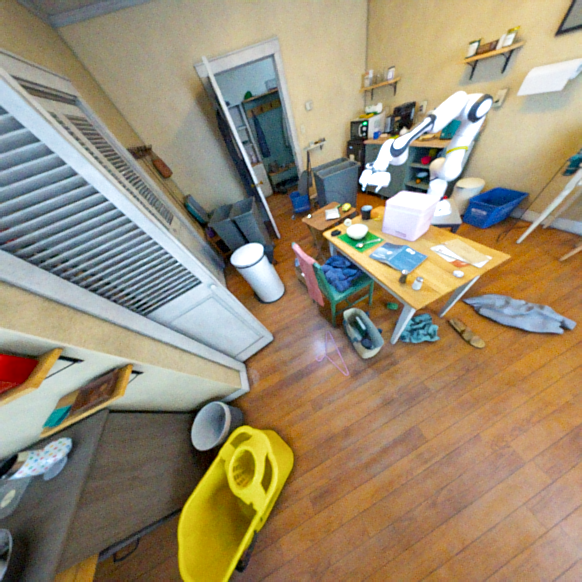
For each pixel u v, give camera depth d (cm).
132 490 76.0
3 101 40.1
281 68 225.0
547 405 98.3
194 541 75.7
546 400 99.7
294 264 240.1
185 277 86.8
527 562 71.7
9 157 44.5
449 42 175.9
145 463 85.0
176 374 88.4
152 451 90.3
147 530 77.2
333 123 290.4
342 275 135.1
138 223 65.3
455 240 103.6
